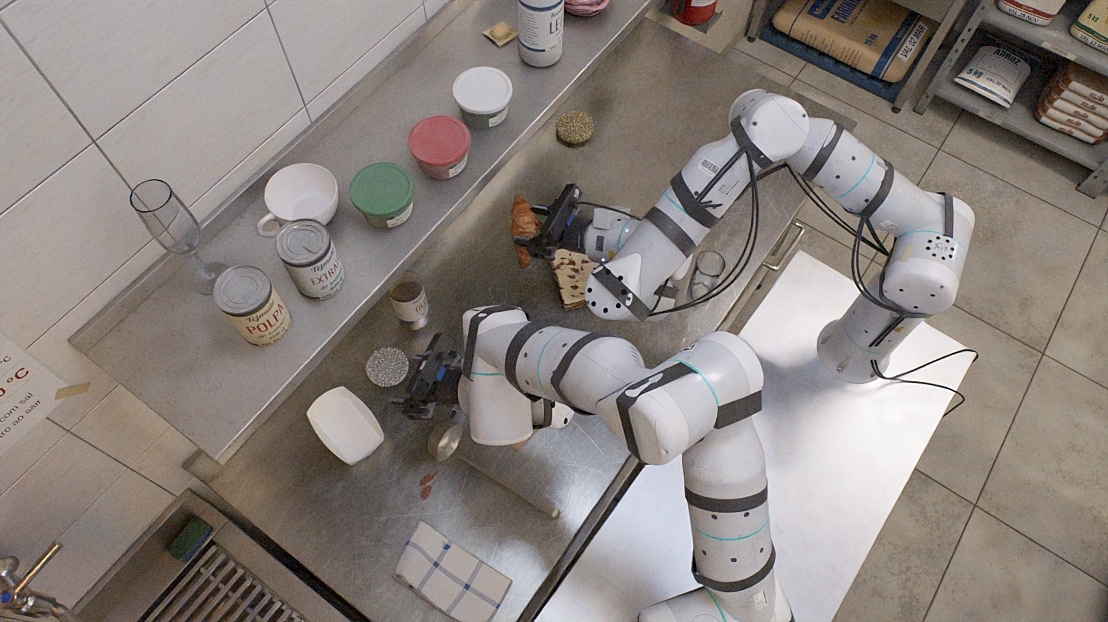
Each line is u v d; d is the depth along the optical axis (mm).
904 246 1376
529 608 2095
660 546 1510
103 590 1485
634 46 2196
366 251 1217
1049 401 2658
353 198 1194
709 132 2053
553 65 1410
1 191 900
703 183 1286
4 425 1088
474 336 1173
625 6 1486
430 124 1268
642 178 1978
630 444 906
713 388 896
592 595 1466
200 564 1594
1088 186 3039
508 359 1100
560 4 1302
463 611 1460
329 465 1614
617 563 1494
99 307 1122
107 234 1063
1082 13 2673
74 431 1215
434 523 1563
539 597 2109
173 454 1475
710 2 2299
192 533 1593
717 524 968
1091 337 2776
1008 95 3051
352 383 1701
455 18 1462
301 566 2357
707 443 949
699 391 886
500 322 1159
